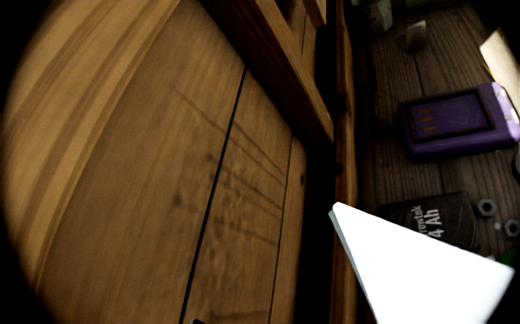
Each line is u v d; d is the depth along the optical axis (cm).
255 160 23.5
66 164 6.2
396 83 43.1
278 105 28.6
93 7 7.0
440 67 40.0
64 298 8.7
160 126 14.3
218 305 16.9
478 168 30.2
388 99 42.5
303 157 35.6
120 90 7.8
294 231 30.1
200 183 16.8
